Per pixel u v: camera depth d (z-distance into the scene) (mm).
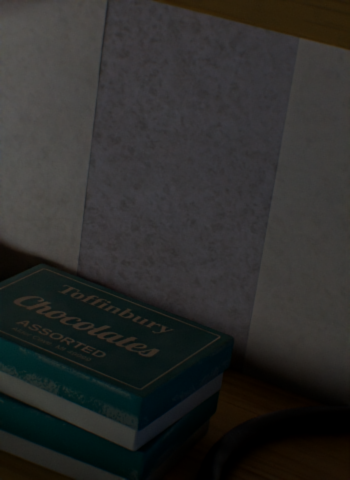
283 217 895
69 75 949
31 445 792
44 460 791
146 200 947
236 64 880
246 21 567
